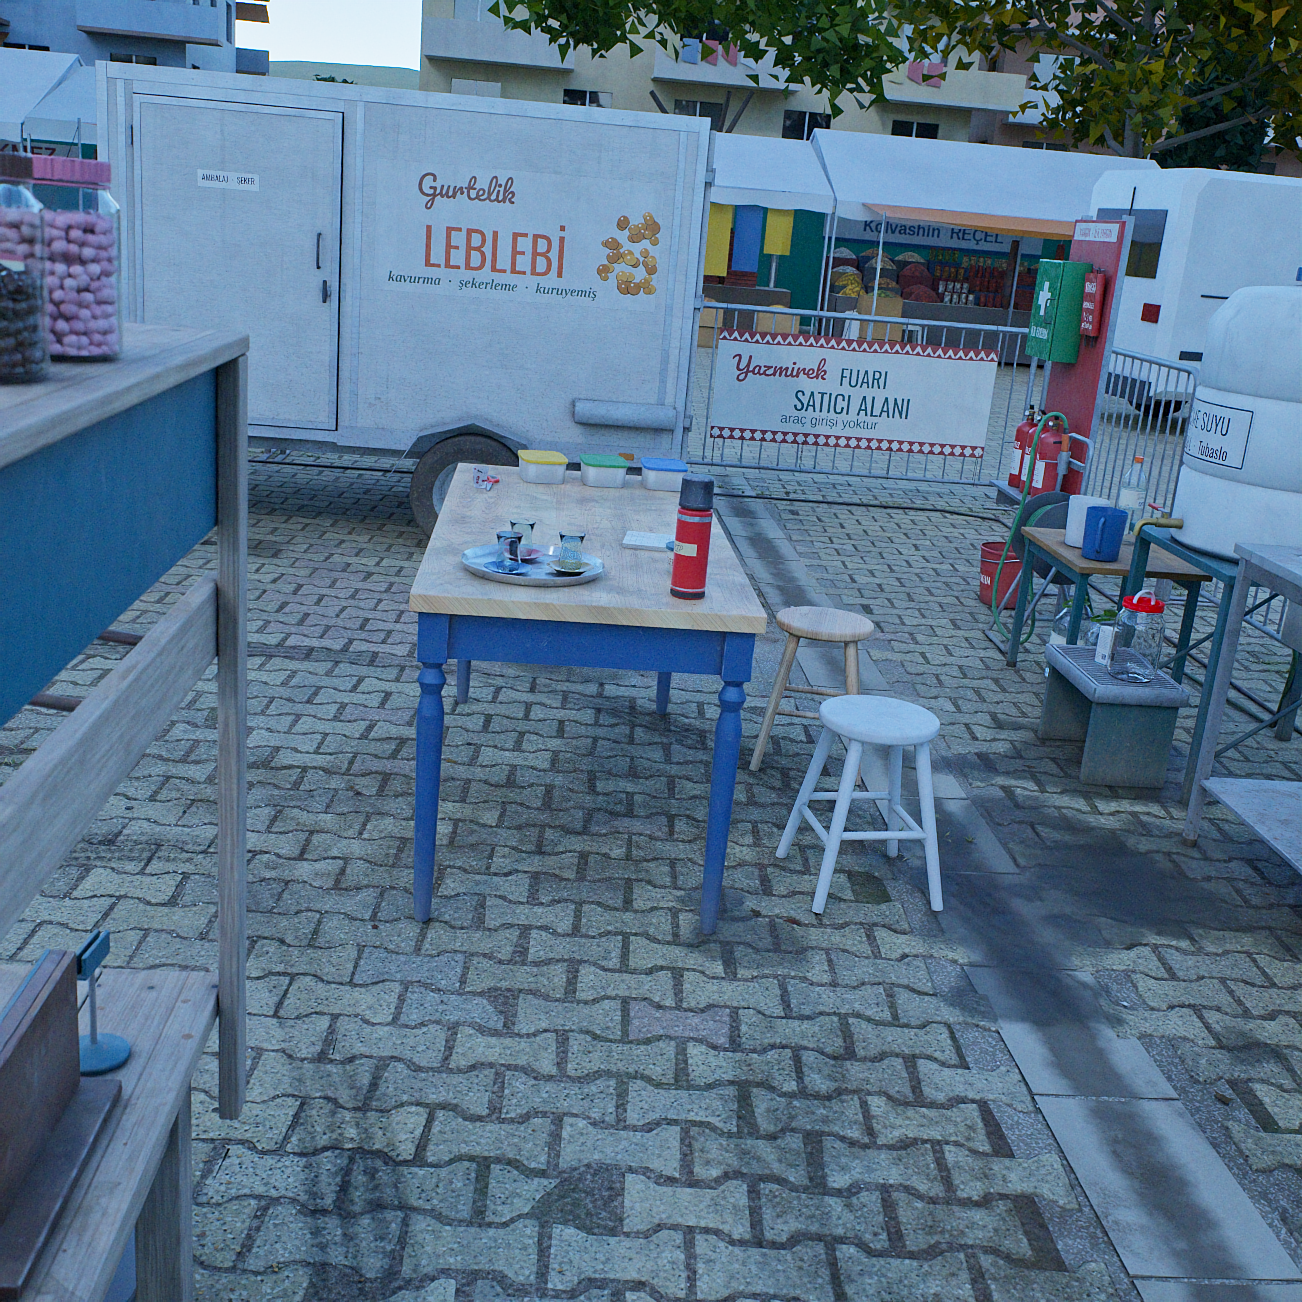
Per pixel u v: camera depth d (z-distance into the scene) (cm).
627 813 392.9
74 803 97.8
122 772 109.2
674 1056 280.6
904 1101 273.0
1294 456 409.3
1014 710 508.8
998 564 644.4
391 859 353.2
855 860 375.6
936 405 879.8
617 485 431.6
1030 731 488.1
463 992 297.0
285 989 292.4
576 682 498.8
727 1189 243.5
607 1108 262.4
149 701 115.8
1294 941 351.7
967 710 504.2
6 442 75.3
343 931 316.8
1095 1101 278.8
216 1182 234.1
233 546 136.6
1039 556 535.7
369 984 297.0
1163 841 405.3
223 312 634.8
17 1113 114.9
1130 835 407.5
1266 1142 269.6
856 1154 255.6
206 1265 216.2
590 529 372.4
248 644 507.9
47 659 90.5
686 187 634.0
